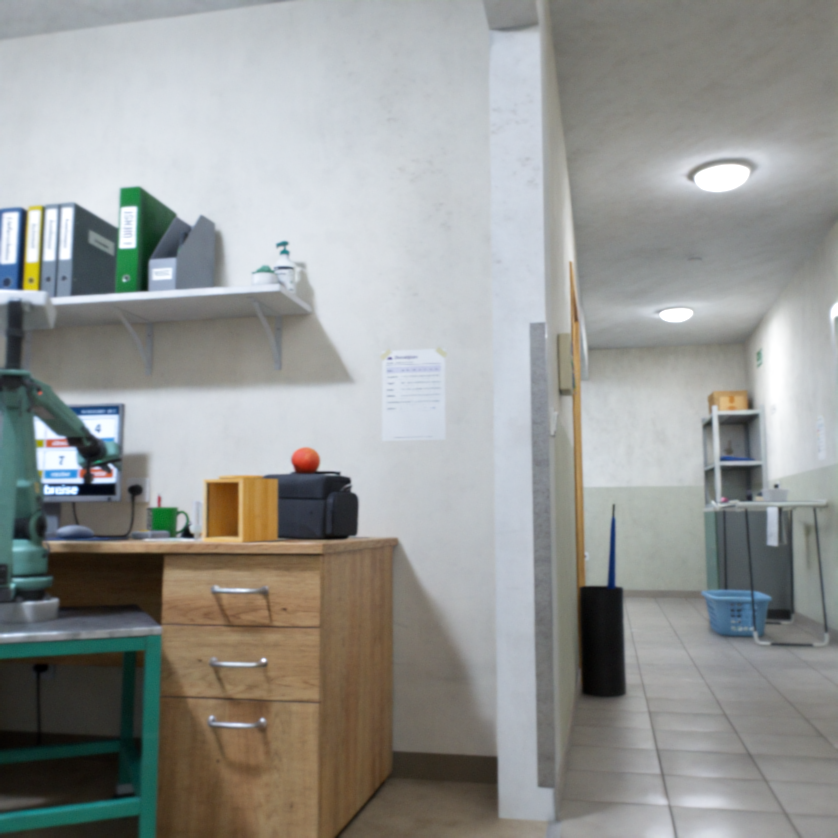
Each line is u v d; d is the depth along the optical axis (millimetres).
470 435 2741
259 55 3054
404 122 2911
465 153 2853
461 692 2655
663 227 5420
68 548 2153
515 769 2308
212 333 2968
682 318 7525
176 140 3084
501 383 2436
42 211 2824
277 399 2891
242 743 2024
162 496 2937
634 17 3157
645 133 4104
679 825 2241
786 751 2955
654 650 5263
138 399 2997
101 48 3194
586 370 8673
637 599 8674
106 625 1906
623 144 4223
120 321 3002
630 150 4291
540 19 2589
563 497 3168
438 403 2773
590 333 8480
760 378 8052
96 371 3044
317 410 2857
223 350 2952
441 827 2231
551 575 2372
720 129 4064
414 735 2669
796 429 6599
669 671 4529
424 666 2687
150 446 2967
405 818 2299
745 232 5519
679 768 2756
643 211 5139
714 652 5176
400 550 2745
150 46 3152
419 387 2792
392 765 2638
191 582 2097
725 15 3147
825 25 3212
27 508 1996
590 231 5491
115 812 1794
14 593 1946
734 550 7017
